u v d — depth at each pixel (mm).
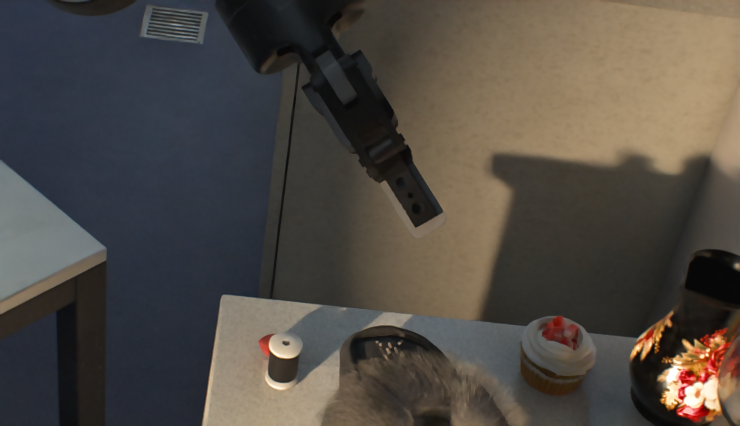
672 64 1586
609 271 1807
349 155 1678
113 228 2401
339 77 643
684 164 1685
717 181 1641
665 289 1802
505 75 1597
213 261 2368
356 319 1141
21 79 2734
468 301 1845
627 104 1624
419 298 1842
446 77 1599
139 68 2831
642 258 1791
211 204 2497
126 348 2166
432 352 1061
